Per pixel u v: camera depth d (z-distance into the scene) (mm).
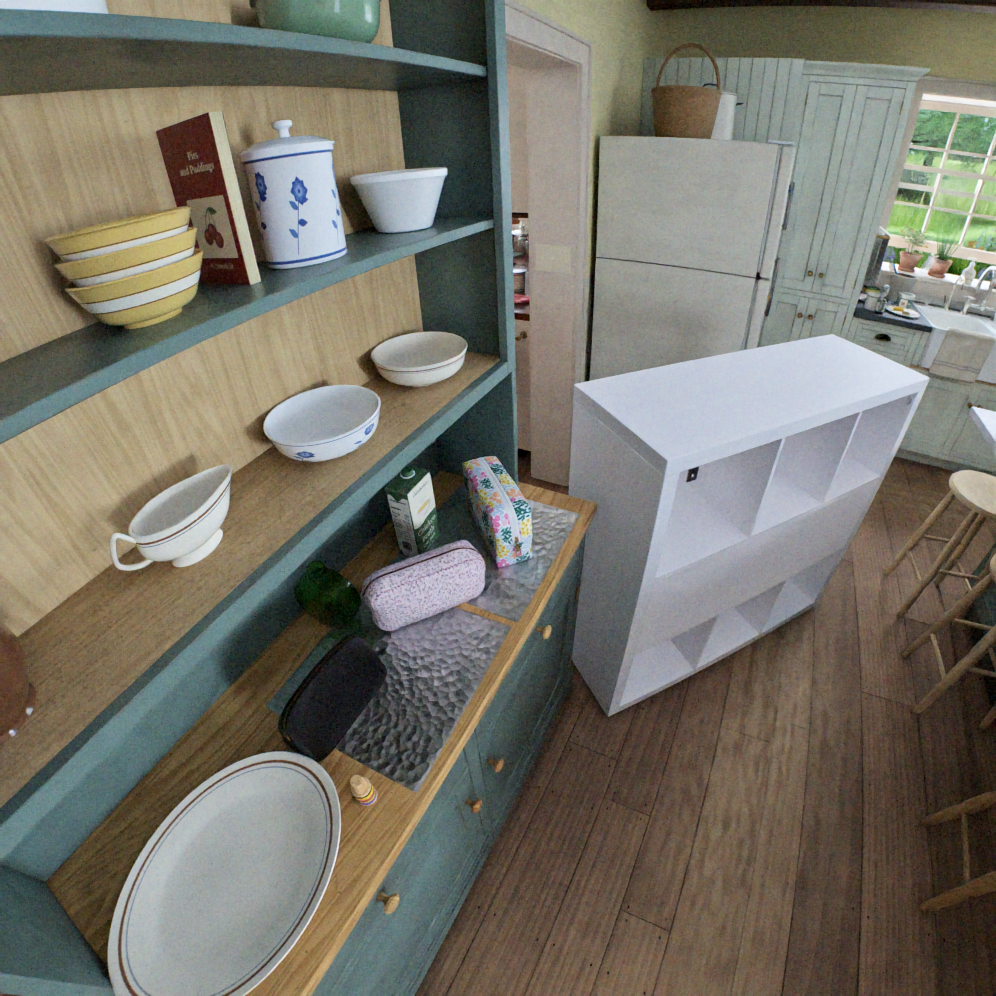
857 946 1004
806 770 1420
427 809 759
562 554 1102
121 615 522
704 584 1358
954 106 2224
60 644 484
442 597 924
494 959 1076
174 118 505
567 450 2588
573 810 1397
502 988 1021
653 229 1949
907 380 1278
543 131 1732
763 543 1378
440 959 1078
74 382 347
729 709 1630
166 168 518
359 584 1051
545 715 1524
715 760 1485
